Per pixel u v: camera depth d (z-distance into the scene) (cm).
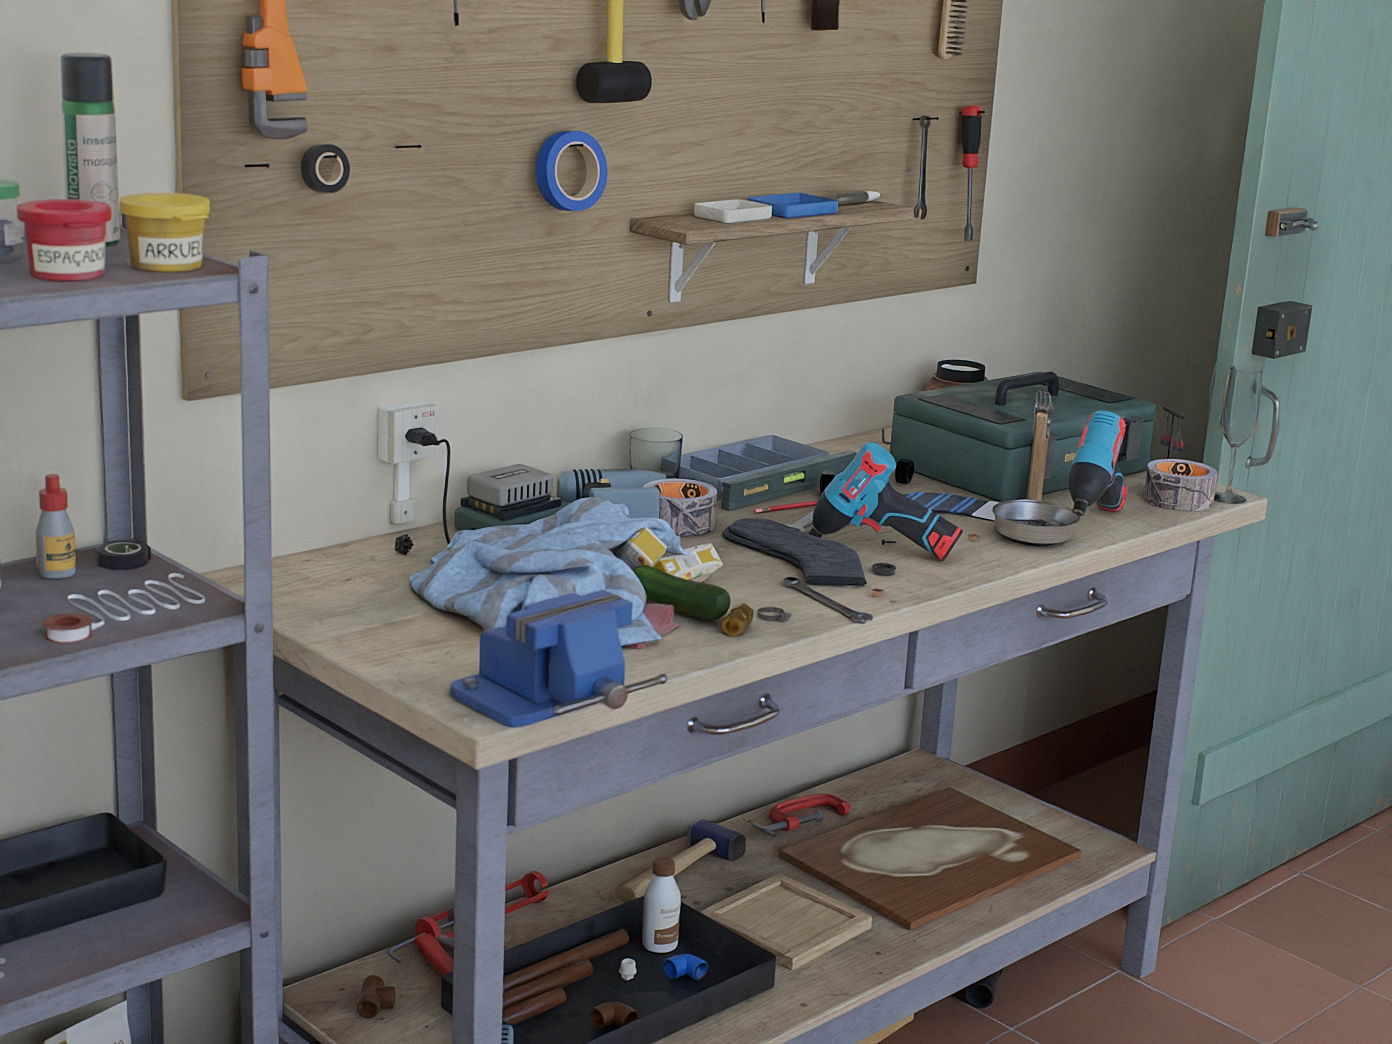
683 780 343.9
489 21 273.4
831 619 261.6
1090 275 386.9
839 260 334.3
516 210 285.0
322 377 269.8
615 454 312.9
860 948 306.9
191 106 246.3
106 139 228.3
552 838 325.5
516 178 283.5
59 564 240.1
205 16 244.5
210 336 256.5
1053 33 359.9
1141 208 392.7
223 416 262.7
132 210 216.9
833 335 340.5
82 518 252.5
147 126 244.8
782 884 322.1
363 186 266.4
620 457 313.8
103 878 253.0
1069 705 421.7
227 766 277.7
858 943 308.3
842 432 348.7
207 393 258.4
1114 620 316.3
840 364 343.7
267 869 243.5
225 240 254.4
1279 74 319.0
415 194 272.5
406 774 249.2
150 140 245.5
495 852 234.6
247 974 280.4
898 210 321.6
